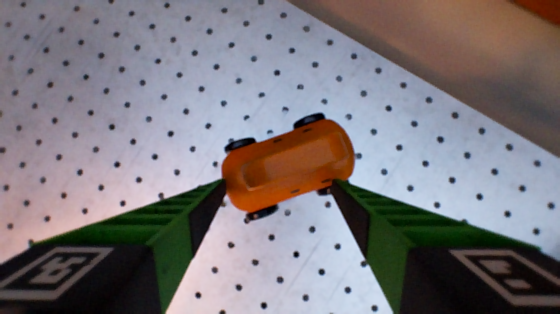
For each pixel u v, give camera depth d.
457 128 0.187
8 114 0.206
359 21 0.259
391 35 0.249
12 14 0.215
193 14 0.207
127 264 0.059
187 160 0.195
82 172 0.204
